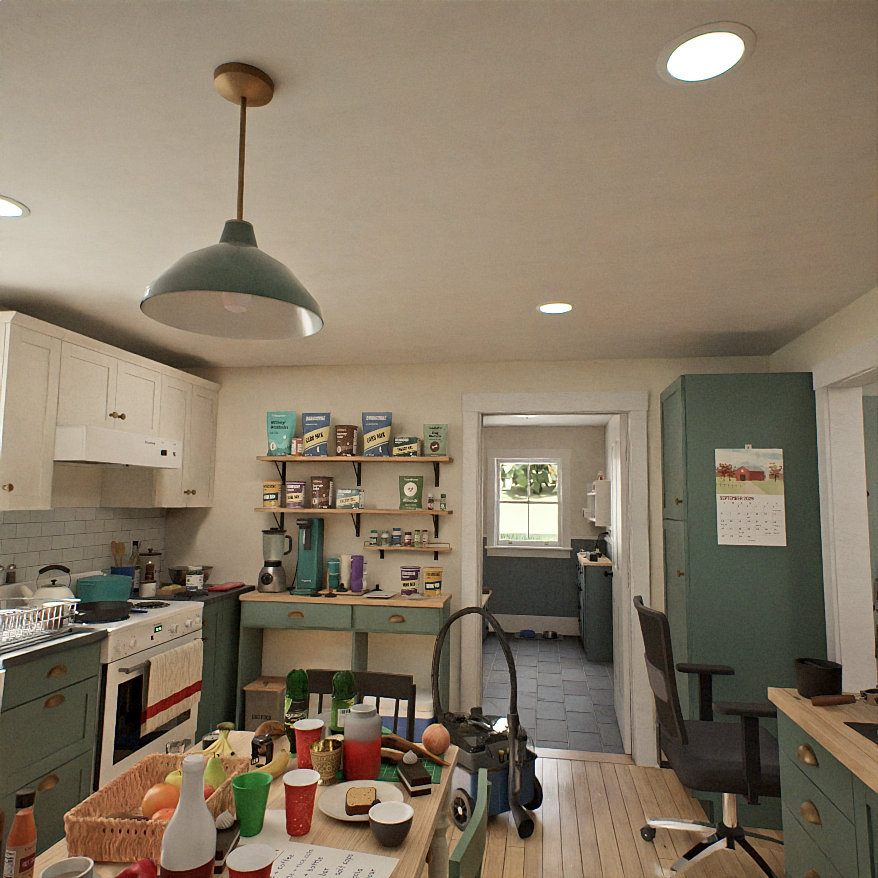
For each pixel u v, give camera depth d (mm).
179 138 1579
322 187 1807
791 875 1892
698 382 3217
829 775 1629
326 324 3214
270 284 1186
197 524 4222
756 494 3123
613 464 4573
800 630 3044
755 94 1386
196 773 1052
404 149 1607
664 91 1375
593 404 3874
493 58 1278
